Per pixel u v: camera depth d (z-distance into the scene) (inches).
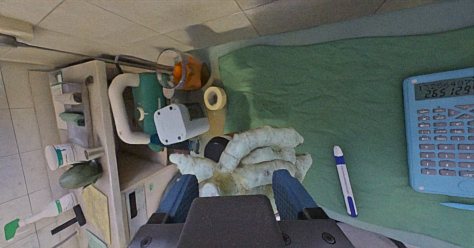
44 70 33.23
